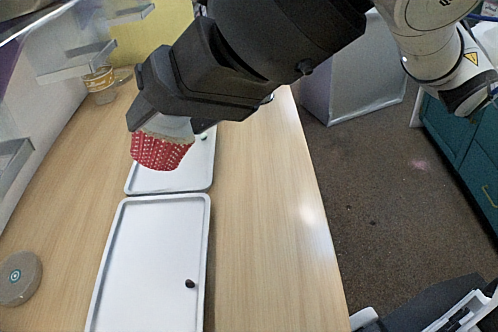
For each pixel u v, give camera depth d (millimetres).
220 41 200
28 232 419
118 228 410
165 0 764
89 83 655
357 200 1535
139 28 815
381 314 1077
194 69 203
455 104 310
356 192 1576
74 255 385
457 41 241
